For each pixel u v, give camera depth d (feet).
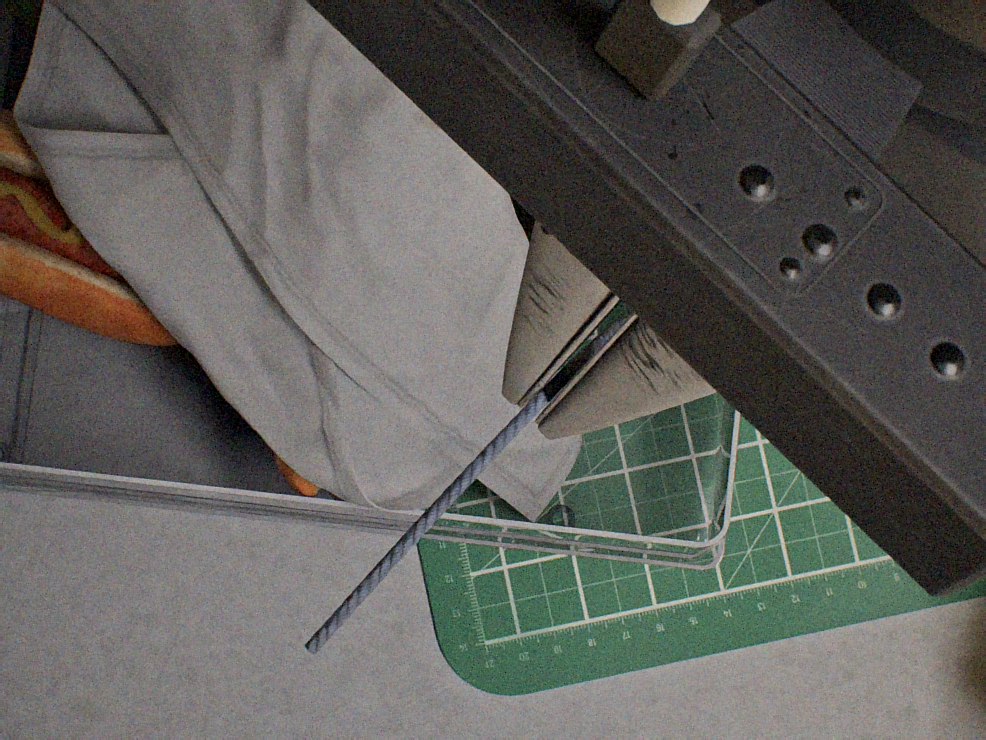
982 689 2.757
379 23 1.024
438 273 2.471
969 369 0.987
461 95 1.017
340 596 2.761
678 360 1.363
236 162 2.520
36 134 2.585
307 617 2.757
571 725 2.746
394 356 2.497
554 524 2.766
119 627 2.753
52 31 2.672
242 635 2.754
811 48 1.050
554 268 1.383
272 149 2.485
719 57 1.006
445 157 2.412
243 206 2.514
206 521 2.769
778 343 0.975
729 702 2.752
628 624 2.753
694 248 0.976
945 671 2.759
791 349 0.974
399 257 2.450
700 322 1.010
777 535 2.768
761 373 1.004
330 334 2.478
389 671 2.751
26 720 2.739
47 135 2.579
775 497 2.773
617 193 0.982
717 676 2.755
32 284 2.656
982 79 1.071
